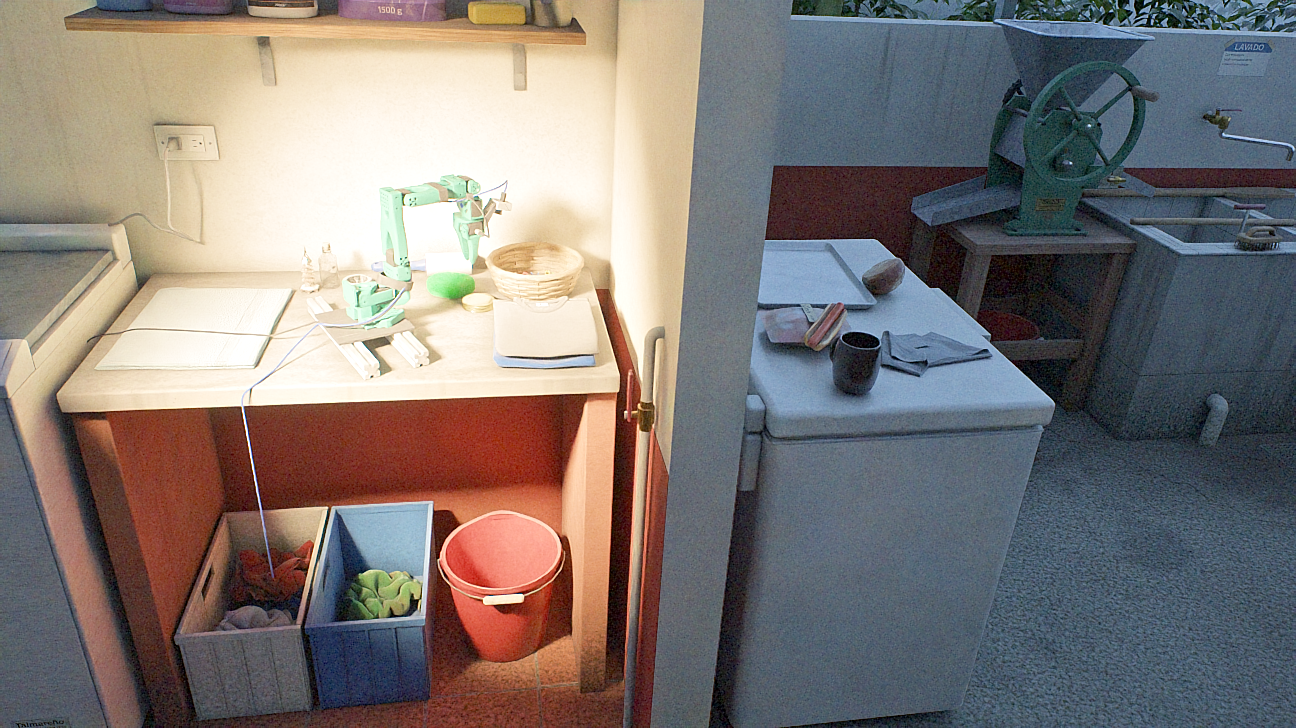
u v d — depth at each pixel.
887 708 2.055
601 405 1.786
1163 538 2.793
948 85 3.295
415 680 2.067
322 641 1.971
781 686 1.964
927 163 3.423
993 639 2.371
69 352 1.675
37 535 1.590
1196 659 2.345
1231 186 3.689
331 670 2.013
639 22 1.691
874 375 1.685
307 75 1.904
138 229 1.991
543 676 2.183
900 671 2.005
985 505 1.819
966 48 3.243
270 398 1.630
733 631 1.965
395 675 2.051
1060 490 2.993
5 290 1.703
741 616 1.896
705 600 1.691
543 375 1.709
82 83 1.841
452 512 2.468
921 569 1.872
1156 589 2.580
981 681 2.241
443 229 2.104
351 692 2.052
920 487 1.769
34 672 1.722
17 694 1.739
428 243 2.113
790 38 3.124
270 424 2.258
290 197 2.013
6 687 1.727
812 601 1.862
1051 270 3.640
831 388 1.731
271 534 2.314
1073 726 2.132
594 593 2.005
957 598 1.929
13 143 1.871
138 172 1.937
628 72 1.836
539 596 2.145
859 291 2.152
